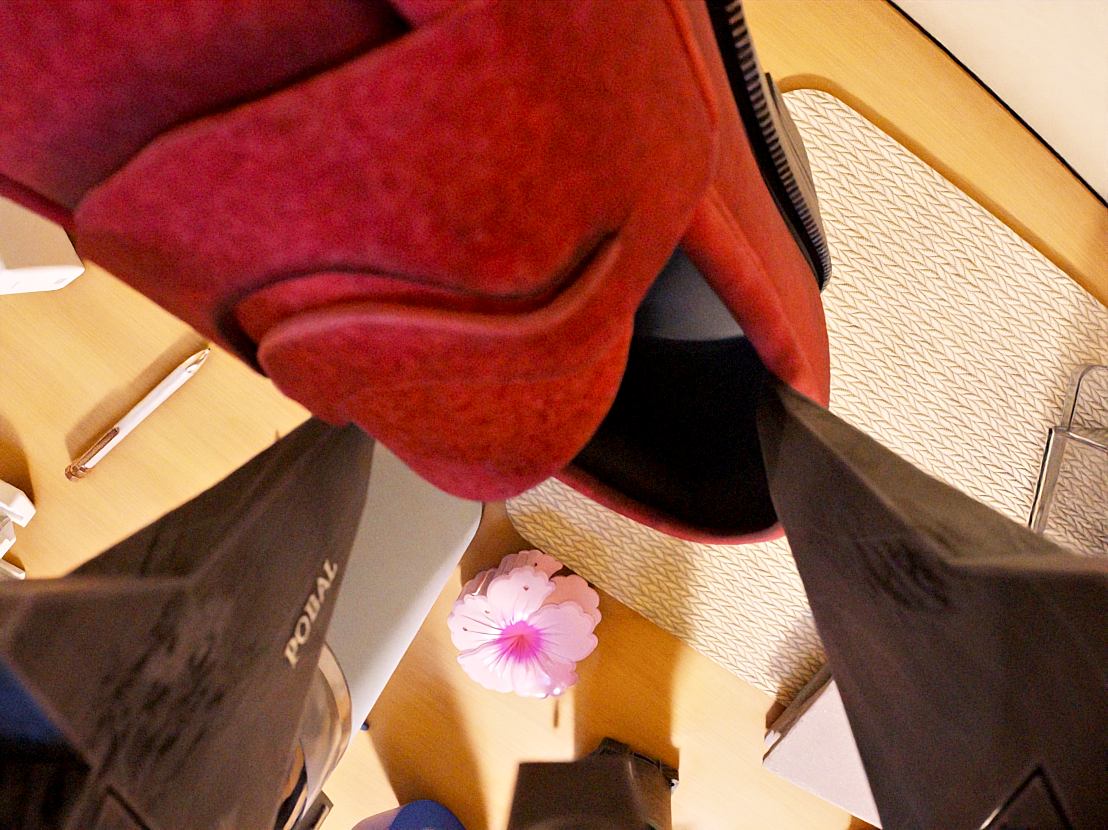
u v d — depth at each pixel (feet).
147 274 0.239
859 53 1.067
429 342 0.246
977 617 0.226
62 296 1.313
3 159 0.211
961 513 0.269
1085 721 0.176
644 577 1.296
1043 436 1.157
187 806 0.241
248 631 0.281
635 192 0.238
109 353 1.329
